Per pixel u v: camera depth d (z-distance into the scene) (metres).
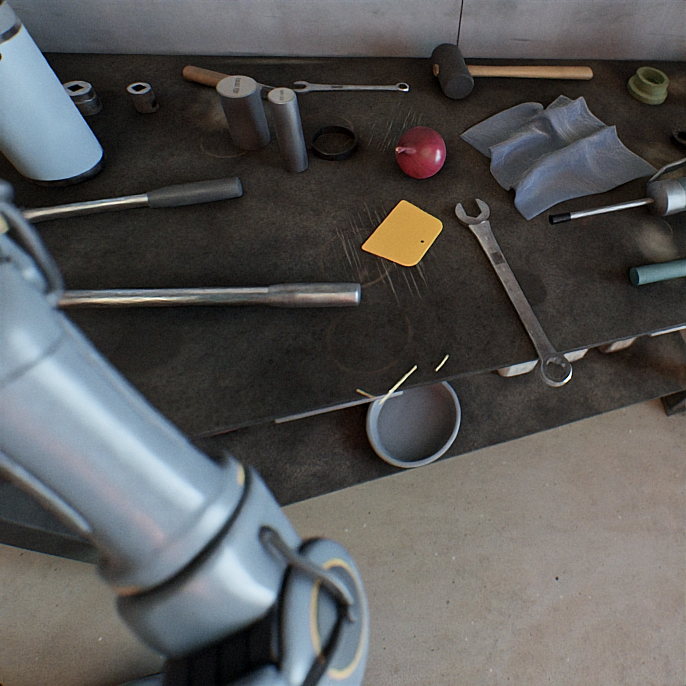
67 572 0.999
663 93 1.035
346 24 0.877
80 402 0.229
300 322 0.557
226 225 0.617
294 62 0.858
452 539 1.178
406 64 0.928
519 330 0.614
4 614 0.939
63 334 0.231
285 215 0.647
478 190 0.756
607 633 1.128
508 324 0.616
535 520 1.245
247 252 0.599
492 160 0.781
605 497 1.318
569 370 0.583
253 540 0.281
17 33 0.486
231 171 0.674
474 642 1.066
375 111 0.821
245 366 0.513
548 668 1.066
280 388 0.506
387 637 1.041
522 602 1.130
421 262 0.647
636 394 1.326
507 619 1.104
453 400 1.170
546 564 1.188
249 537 0.278
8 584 0.968
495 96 0.924
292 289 0.552
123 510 0.239
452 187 0.748
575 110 0.920
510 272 0.660
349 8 0.856
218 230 0.610
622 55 1.142
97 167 0.614
